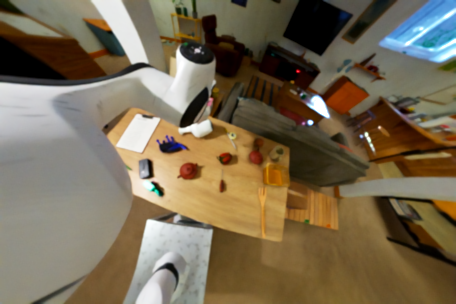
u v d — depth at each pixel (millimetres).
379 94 2407
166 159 654
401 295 1221
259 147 834
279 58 2474
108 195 61
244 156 775
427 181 875
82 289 737
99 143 68
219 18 2204
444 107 2365
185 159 680
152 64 626
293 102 1917
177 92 183
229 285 939
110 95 123
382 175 2311
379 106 2527
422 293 1295
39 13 1483
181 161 669
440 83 2080
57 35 952
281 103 2013
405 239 1609
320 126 2414
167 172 624
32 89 71
